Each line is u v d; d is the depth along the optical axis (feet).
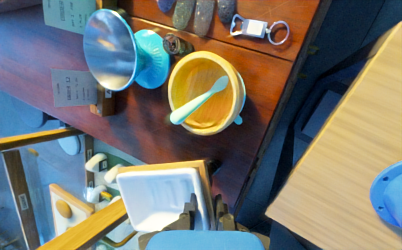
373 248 1.145
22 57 1.777
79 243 1.021
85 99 1.368
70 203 1.549
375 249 1.143
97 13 0.931
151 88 1.356
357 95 0.929
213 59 0.900
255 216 5.509
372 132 0.956
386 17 3.187
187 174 0.671
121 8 1.239
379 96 0.899
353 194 1.087
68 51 1.536
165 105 1.359
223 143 1.286
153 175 0.708
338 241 1.214
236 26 1.023
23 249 14.528
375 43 1.008
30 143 1.738
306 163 1.128
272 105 1.087
